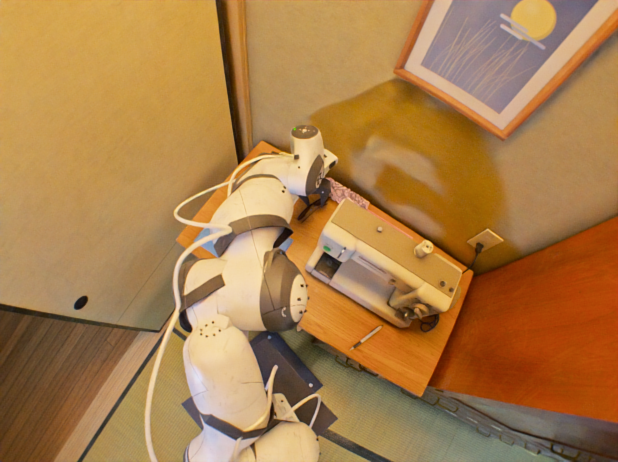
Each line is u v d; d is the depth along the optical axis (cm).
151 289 116.6
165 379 141.1
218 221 41.8
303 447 43.7
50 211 51.5
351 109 77.9
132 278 98.1
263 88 89.7
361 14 52.3
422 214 97.9
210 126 92.1
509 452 139.7
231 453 37.7
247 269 39.6
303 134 69.2
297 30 64.0
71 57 38.0
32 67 32.9
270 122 103.6
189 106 76.4
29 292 54.6
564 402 39.6
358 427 142.2
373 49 58.3
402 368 88.6
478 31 41.5
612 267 44.3
